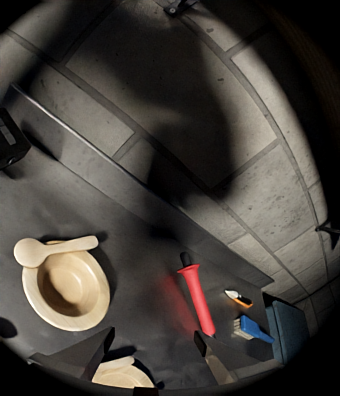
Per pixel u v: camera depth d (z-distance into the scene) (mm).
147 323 259
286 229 521
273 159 378
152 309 286
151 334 248
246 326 376
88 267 227
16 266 176
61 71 275
